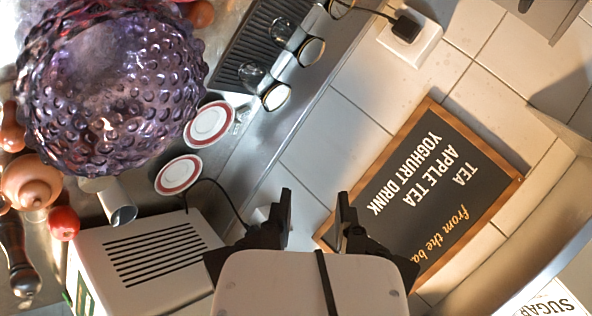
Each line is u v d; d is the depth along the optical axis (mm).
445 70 500
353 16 559
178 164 591
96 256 444
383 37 500
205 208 776
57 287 514
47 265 456
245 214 732
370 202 566
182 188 637
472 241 486
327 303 129
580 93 382
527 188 437
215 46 465
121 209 494
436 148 504
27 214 361
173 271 531
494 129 464
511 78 444
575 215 277
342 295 138
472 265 485
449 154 493
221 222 749
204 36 435
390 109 553
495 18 447
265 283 144
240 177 710
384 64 554
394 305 135
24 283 266
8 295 390
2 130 208
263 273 150
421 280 515
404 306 136
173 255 562
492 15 449
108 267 445
